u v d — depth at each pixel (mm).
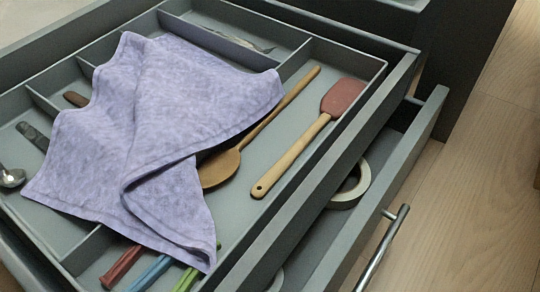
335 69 623
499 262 537
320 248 506
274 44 679
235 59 641
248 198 461
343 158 440
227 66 633
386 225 584
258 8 682
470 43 546
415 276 529
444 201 608
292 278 480
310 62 638
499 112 737
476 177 637
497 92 775
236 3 711
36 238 408
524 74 810
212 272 353
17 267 346
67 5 1093
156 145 440
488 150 675
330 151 427
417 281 524
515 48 873
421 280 525
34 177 491
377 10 608
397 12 589
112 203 410
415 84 803
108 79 558
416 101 592
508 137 693
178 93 530
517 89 779
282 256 407
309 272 485
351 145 445
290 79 610
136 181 422
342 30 595
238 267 340
